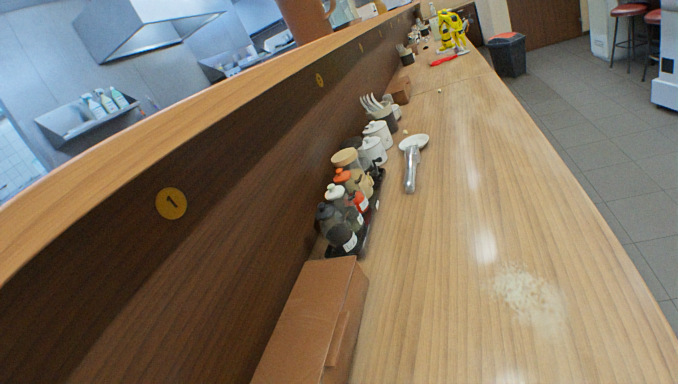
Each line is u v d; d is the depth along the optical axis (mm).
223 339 358
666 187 1294
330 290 393
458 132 789
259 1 5275
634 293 289
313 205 638
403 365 330
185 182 362
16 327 171
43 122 1873
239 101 316
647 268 1037
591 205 413
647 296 279
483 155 645
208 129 415
